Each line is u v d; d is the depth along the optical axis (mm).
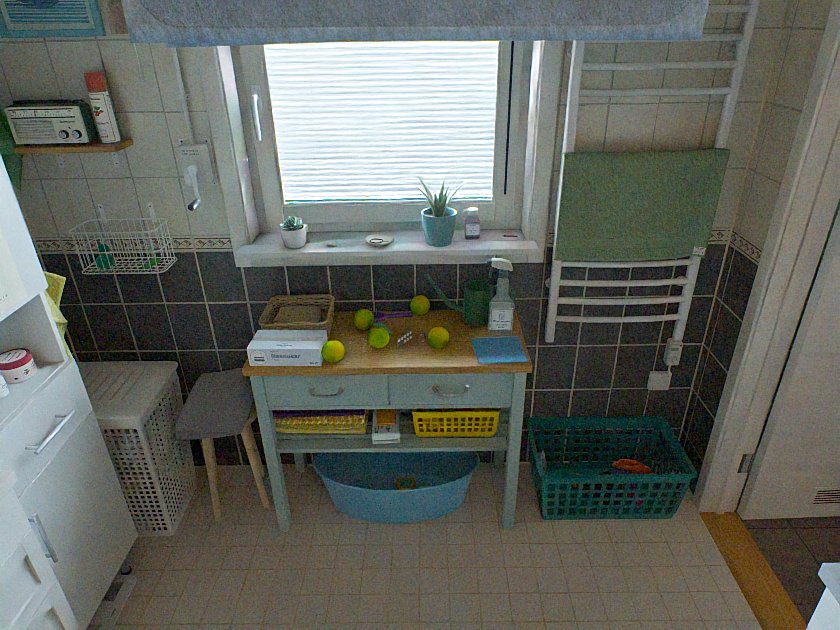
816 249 1667
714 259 1984
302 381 1805
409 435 2003
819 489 2060
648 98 1736
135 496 2048
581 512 2182
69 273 2018
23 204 1900
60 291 1638
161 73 1708
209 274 2018
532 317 2095
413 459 2361
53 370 1563
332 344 1737
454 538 2089
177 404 2120
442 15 484
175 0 480
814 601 1844
